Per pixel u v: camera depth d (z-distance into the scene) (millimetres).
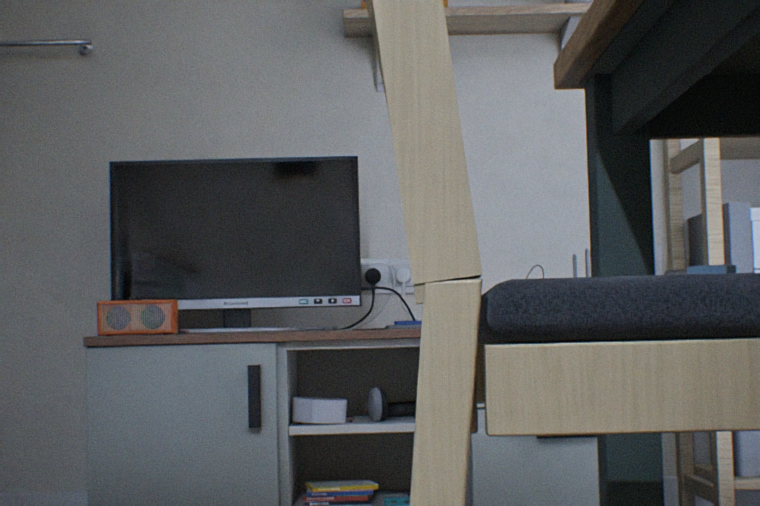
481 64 3101
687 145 3084
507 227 3074
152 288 2836
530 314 767
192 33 3102
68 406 3039
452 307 768
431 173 774
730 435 2664
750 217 2704
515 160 3085
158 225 2845
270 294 2836
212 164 2855
